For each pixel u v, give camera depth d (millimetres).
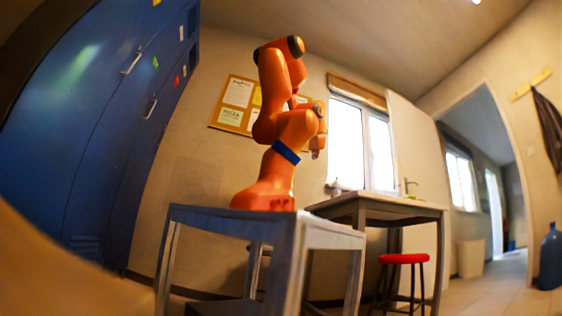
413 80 2149
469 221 2084
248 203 479
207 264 1099
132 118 781
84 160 479
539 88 647
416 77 2090
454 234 1866
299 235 275
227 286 1078
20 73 164
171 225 515
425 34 1525
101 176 602
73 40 281
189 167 1298
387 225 1334
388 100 1813
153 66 827
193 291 994
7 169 146
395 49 1828
